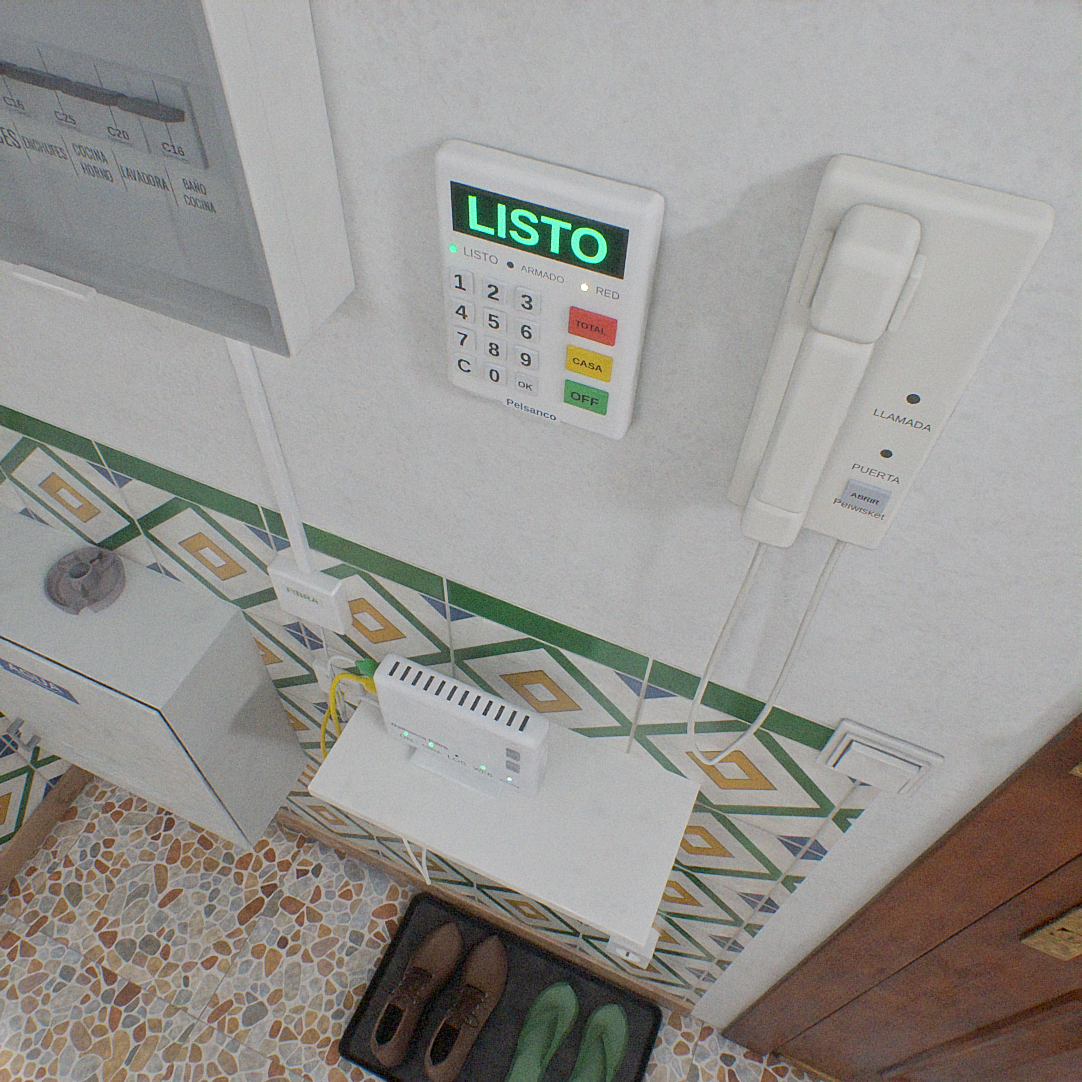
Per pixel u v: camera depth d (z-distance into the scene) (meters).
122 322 0.733
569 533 0.691
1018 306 0.415
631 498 0.630
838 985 1.149
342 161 0.517
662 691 0.807
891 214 0.373
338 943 1.671
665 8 0.383
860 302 0.375
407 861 1.644
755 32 0.376
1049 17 0.331
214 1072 1.542
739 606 0.598
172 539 1.010
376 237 0.549
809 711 0.735
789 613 0.652
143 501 0.968
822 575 0.585
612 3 0.391
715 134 0.415
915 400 0.448
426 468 0.706
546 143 0.454
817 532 0.548
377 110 0.481
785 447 0.456
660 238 0.467
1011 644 0.580
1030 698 0.611
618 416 0.545
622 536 0.666
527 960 1.657
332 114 0.495
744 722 0.787
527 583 0.770
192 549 1.008
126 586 1.088
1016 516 0.504
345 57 0.466
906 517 0.538
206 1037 1.573
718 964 1.327
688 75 0.400
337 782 0.904
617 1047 1.565
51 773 1.739
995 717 0.641
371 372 0.647
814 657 0.678
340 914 1.702
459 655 0.924
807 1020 1.312
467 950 1.665
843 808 0.827
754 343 0.491
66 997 1.606
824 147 0.399
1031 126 0.359
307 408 0.714
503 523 0.718
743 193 0.430
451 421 0.650
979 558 0.538
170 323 0.706
